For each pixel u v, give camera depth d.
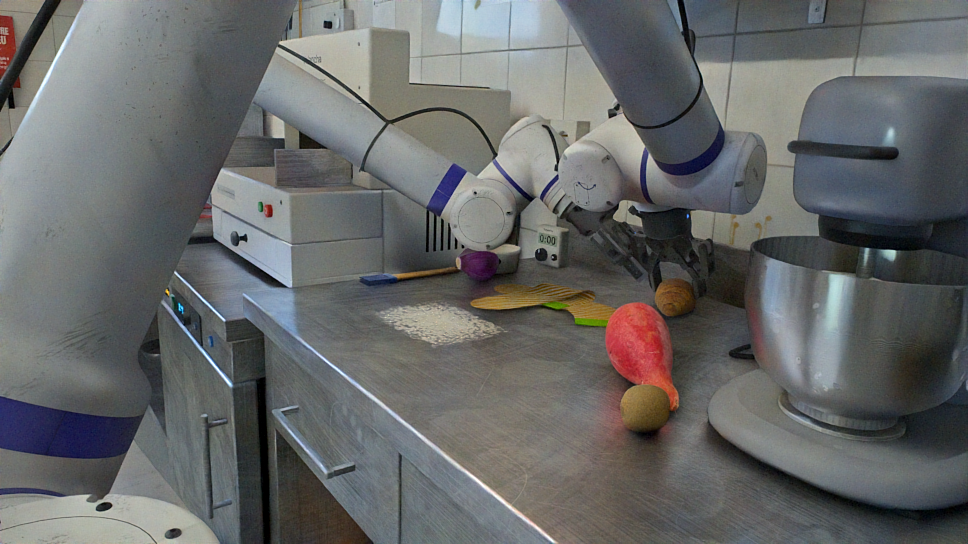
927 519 0.553
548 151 1.143
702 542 0.512
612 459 0.630
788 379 0.605
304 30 2.578
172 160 0.426
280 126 1.701
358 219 1.330
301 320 0.994
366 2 2.146
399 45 1.305
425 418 0.698
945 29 0.868
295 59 1.573
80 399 0.389
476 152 1.457
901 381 0.551
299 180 1.328
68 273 0.395
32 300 0.387
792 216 1.062
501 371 0.830
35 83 3.080
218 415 1.265
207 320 1.236
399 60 1.311
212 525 1.413
